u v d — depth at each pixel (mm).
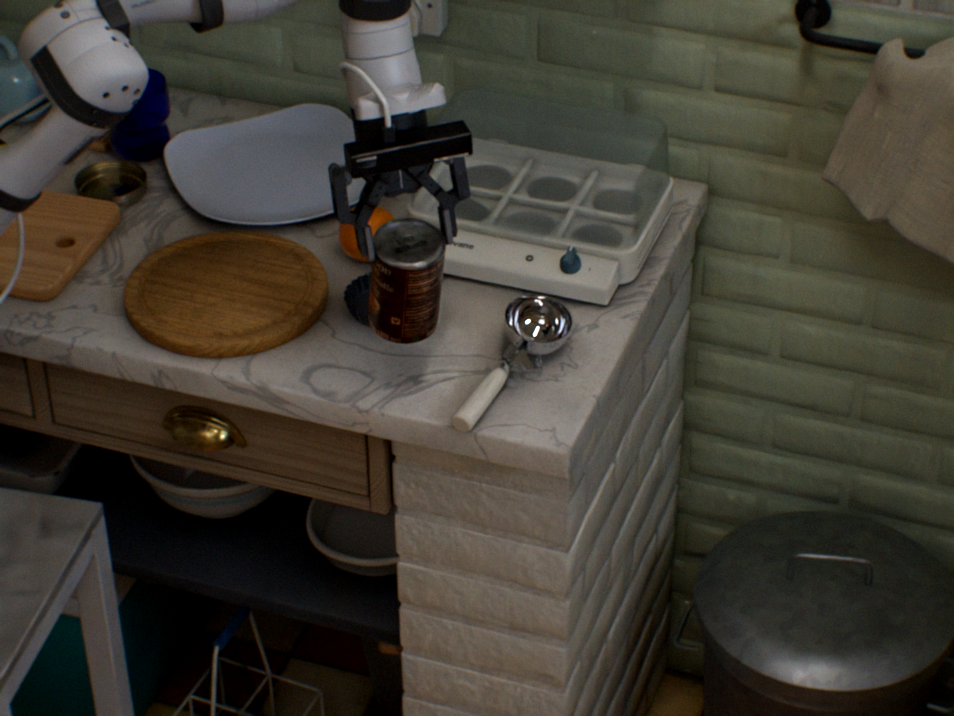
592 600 2527
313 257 2457
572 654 2479
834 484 2832
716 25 2503
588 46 2579
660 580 2928
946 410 2701
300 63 2744
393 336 2209
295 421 2369
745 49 2510
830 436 2789
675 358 2707
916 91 2341
